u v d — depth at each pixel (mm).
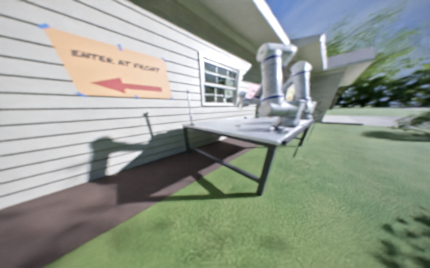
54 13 755
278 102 796
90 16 855
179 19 1261
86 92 964
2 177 820
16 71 730
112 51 991
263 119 1811
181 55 1401
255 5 1386
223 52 1835
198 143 2126
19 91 759
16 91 752
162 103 1431
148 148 1495
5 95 731
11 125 779
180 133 1770
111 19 929
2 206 860
